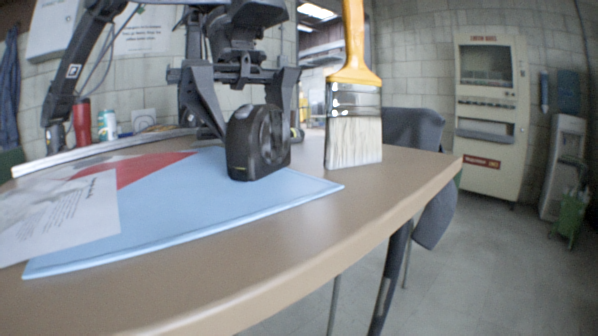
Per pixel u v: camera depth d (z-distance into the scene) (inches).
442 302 30.79
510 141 55.20
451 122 84.17
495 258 38.38
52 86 9.55
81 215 4.29
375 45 104.32
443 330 24.88
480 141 66.24
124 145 18.13
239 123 7.44
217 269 3.41
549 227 42.58
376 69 107.44
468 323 24.51
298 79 11.38
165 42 45.97
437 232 28.71
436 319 27.47
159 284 2.82
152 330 1.98
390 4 91.10
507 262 35.67
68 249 2.82
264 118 7.59
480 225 54.00
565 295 18.08
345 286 38.65
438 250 46.32
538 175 56.33
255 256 3.84
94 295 2.12
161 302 2.47
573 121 34.56
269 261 3.71
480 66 68.02
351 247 4.49
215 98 8.03
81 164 11.38
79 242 3.15
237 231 4.69
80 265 2.54
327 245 4.20
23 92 20.74
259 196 6.45
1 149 17.17
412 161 10.83
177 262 3.45
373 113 9.84
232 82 10.00
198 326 2.40
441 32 77.07
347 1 8.15
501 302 25.88
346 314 31.85
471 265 38.51
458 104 70.35
